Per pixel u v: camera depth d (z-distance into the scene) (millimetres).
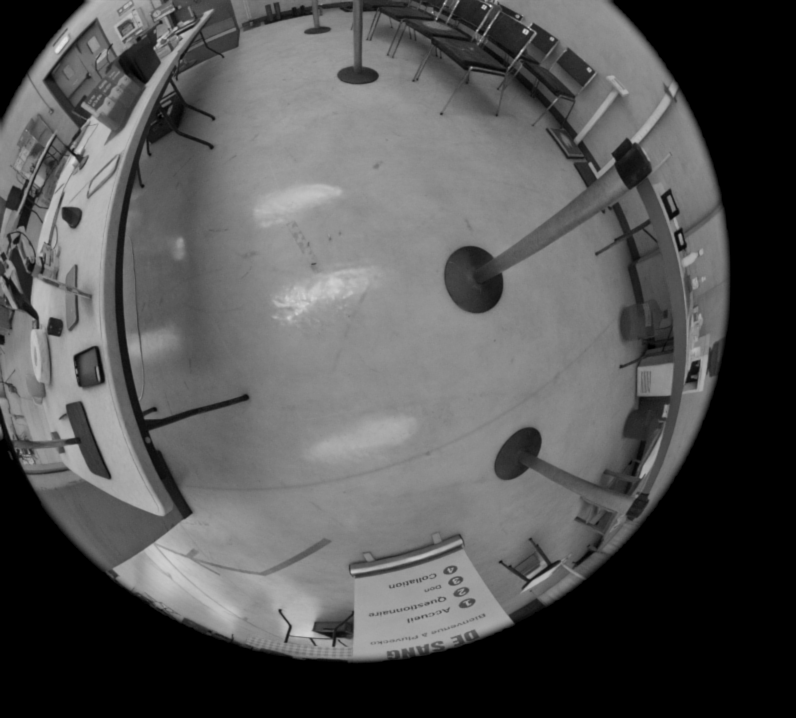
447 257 1092
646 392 633
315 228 1137
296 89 1436
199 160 1290
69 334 291
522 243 647
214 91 1521
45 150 928
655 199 152
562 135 1305
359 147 1258
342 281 1073
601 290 1022
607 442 720
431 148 1256
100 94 301
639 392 728
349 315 1037
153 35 725
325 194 1182
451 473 836
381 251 1103
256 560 653
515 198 1175
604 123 882
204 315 1045
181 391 951
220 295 1068
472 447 866
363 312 1039
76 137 485
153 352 997
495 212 1150
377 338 1011
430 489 819
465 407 921
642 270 875
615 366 881
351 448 893
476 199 1169
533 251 615
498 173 1218
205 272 1098
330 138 1281
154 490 225
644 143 519
